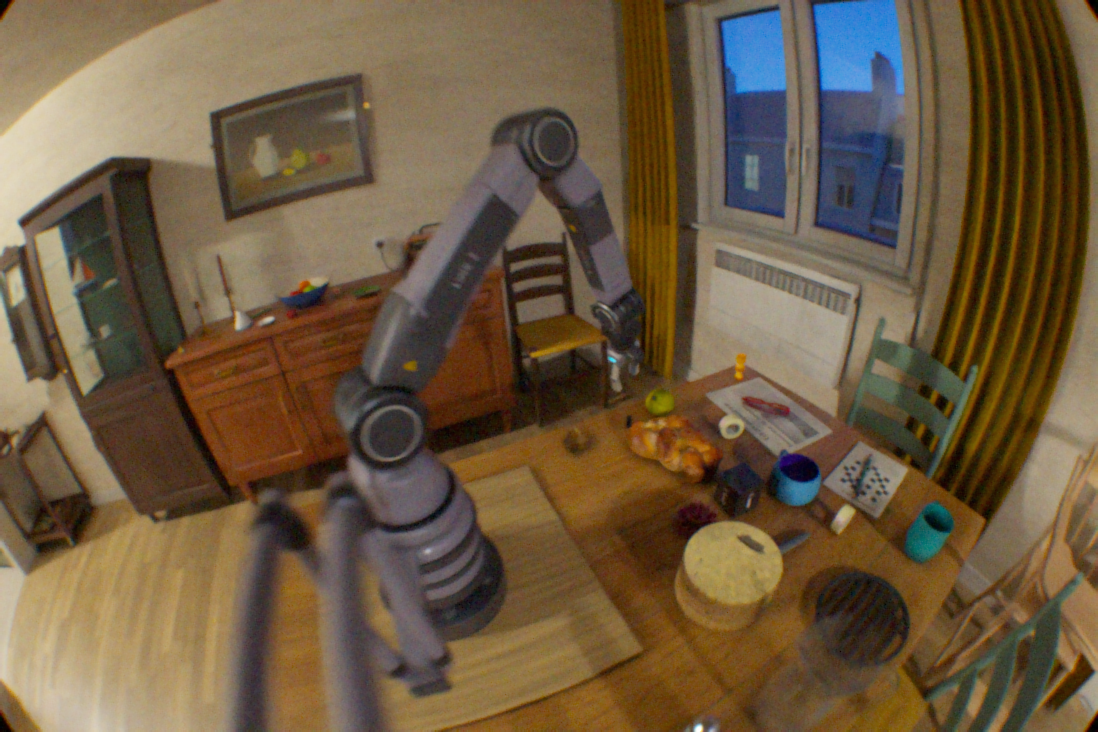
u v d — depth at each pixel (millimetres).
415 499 448
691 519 685
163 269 1428
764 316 1770
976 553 916
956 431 896
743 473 706
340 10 1354
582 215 507
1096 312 417
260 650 104
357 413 387
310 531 214
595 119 2138
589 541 693
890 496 650
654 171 2024
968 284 791
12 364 988
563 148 434
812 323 1524
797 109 1366
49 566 995
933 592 438
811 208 1496
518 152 415
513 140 421
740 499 671
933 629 861
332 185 1717
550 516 740
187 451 1506
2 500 792
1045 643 177
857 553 564
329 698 416
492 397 2041
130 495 1388
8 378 978
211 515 1661
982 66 474
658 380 2601
